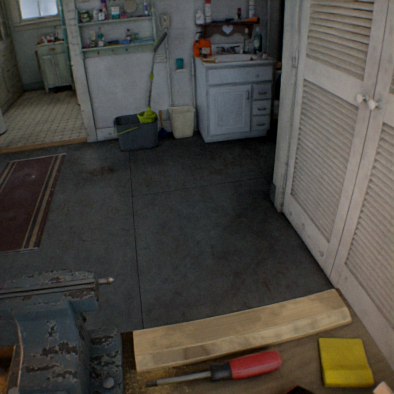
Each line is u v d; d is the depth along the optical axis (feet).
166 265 6.077
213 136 10.524
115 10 8.878
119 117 10.500
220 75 9.231
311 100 5.474
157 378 1.410
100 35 9.066
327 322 1.583
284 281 5.611
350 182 4.593
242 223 7.047
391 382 1.297
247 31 9.895
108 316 5.112
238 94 9.611
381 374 1.338
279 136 6.868
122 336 1.610
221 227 6.964
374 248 4.244
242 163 9.323
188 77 10.633
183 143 10.607
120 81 10.257
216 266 6.009
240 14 9.637
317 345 1.511
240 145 10.346
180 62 10.056
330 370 1.344
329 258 5.441
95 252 6.422
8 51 15.750
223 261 6.111
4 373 1.404
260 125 10.175
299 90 5.705
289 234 6.667
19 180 8.981
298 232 6.580
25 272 5.951
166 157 9.814
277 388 1.342
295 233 6.683
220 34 10.043
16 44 16.410
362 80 3.997
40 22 16.088
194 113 11.180
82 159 9.949
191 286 5.624
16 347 1.486
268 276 5.734
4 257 6.304
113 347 1.506
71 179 8.931
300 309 1.648
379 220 4.104
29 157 10.272
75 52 9.450
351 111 4.415
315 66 5.040
